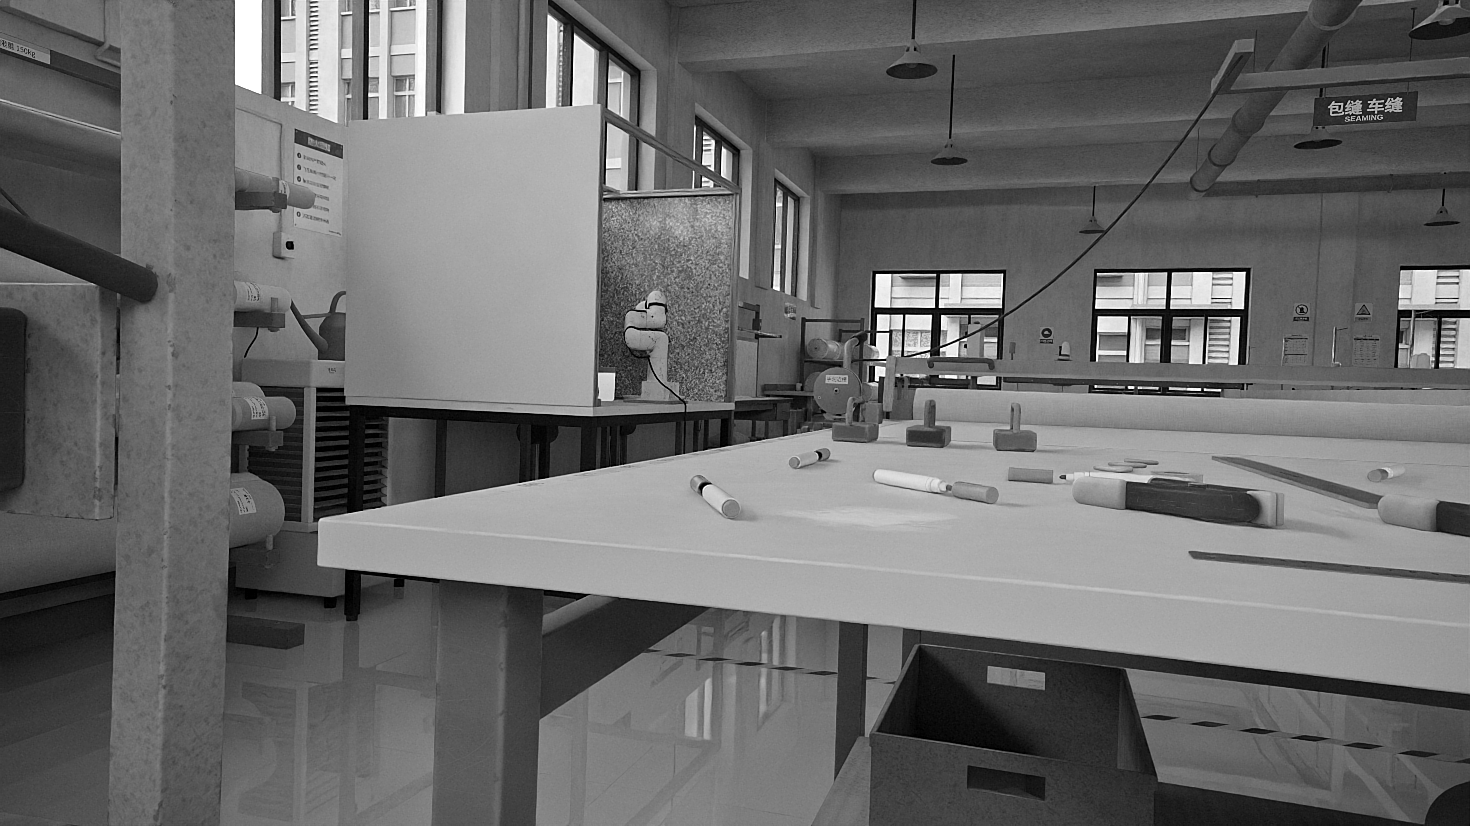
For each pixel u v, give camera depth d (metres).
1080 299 13.984
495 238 3.371
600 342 4.794
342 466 4.303
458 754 0.622
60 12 3.172
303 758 2.360
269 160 4.071
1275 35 8.470
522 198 3.332
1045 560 0.531
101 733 2.498
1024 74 9.617
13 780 2.219
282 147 4.115
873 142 10.635
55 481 0.760
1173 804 1.644
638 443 7.844
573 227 3.266
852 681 1.895
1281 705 3.023
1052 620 0.468
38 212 3.182
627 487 0.813
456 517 0.616
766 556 0.513
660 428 8.282
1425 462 1.527
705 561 0.521
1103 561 0.535
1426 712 3.026
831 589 0.500
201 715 0.787
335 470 3.981
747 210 10.517
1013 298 14.261
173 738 0.763
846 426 1.550
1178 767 2.486
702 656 3.300
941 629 0.484
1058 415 2.568
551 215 3.294
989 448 1.510
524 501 0.703
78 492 0.753
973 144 12.396
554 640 0.694
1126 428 2.521
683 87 8.322
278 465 3.870
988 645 2.747
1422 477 1.225
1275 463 1.389
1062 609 0.467
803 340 12.635
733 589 0.517
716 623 3.753
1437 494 1.005
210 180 0.773
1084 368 2.220
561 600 4.055
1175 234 13.601
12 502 0.773
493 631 0.613
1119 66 9.324
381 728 2.564
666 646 3.410
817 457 1.112
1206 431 2.465
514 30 5.723
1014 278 14.252
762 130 10.710
